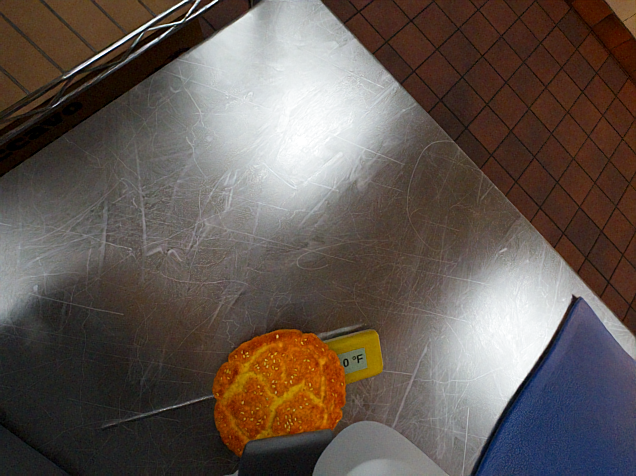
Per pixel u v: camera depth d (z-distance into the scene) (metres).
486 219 0.370
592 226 1.601
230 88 0.308
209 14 1.203
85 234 0.257
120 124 0.276
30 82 0.420
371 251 0.324
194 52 0.303
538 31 1.693
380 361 0.292
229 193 0.293
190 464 0.255
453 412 0.324
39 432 0.232
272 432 0.254
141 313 0.260
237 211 0.293
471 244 0.359
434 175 0.359
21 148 0.450
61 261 0.250
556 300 0.382
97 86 0.470
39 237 0.249
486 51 1.573
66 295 0.248
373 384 0.306
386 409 0.306
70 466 0.234
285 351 0.262
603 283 1.567
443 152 0.366
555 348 0.365
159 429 0.253
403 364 0.317
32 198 0.251
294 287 0.298
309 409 0.258
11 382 0.232
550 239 1.512
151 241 0.270
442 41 1.500
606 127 1.736
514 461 0.331
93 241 0.258
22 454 0.216
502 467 0.327
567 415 0.359
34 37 0.428
